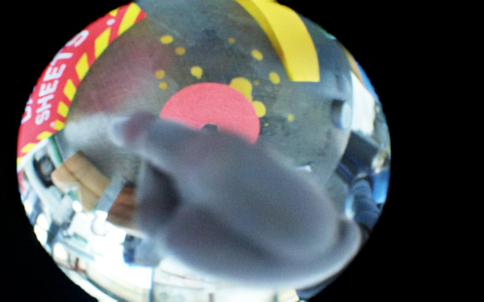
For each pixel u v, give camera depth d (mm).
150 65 78
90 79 68
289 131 124
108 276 1216
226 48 69
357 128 744
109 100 95
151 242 1114
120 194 162
